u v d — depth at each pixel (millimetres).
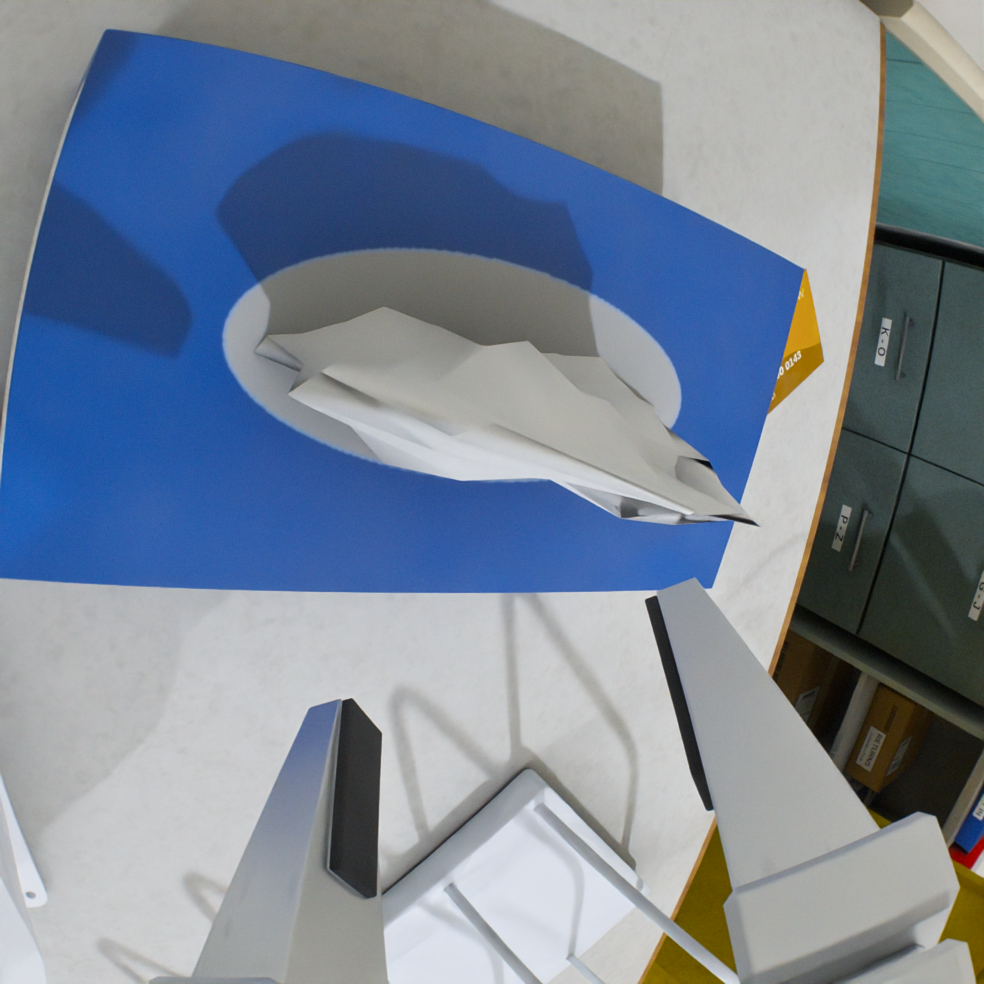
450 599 304
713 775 82
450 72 231
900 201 1075
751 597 421
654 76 274
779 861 68
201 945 293
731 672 94
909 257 1426
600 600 351
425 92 230
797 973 55
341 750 115
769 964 56
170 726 254
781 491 404
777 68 308
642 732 407
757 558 412
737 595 412
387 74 220
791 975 55
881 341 1514
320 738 117
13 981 158
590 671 365
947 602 1411
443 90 232
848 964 55
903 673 1557
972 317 1318
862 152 360
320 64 208
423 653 306
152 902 271
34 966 163
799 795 74
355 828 106
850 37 329
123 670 238
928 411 1433
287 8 194
